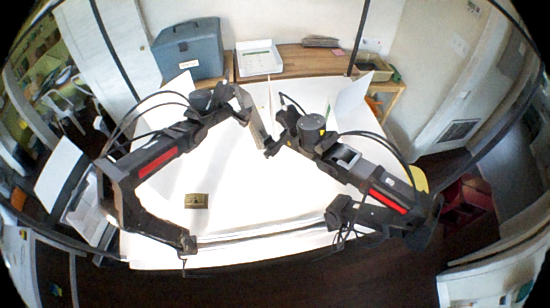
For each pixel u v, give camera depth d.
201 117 0.482
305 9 1.154
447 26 0.803
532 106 1.976
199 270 1.289
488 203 0.875
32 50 0.964
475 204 0.883
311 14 1.192
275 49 1.244
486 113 1.326
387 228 0.424
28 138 1.569
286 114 0.474
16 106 0.808
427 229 0.301
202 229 0.690
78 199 1.217
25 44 0.734
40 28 0.799
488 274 0.645
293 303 1.184
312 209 0.731
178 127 0.474
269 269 1.309
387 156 0.846
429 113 1.236
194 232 0.683
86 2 0.595
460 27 0.702
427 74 1.153
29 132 1.589
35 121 1.178
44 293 0.842
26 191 0.997
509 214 1.345
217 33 0.912
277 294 1.219
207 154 0.849
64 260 1.152
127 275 1.209
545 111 1.415
